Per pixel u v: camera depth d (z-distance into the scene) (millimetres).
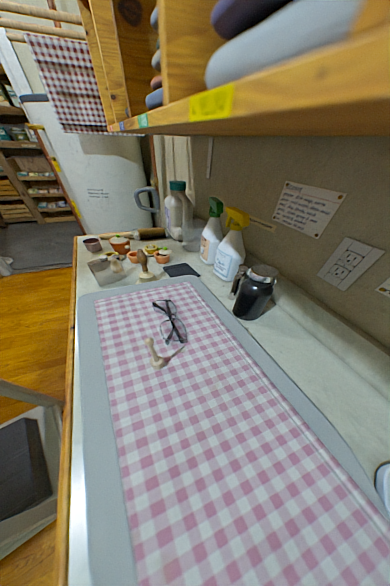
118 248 742
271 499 205
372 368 368
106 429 250
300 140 378
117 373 309
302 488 212
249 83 106
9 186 2703
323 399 359
